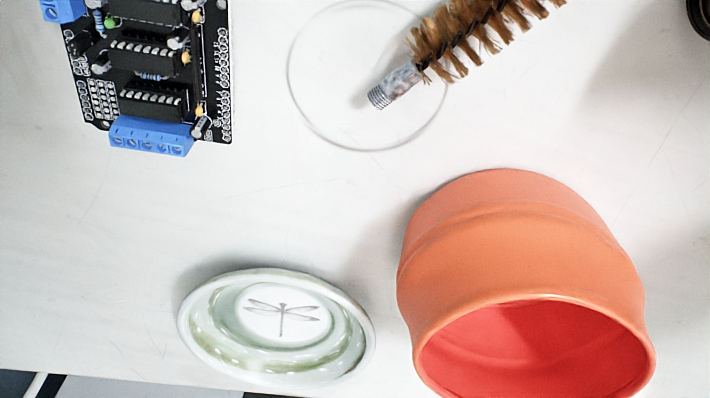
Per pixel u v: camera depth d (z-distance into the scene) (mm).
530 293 145
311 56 166
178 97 160
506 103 174
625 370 185
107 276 248
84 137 193
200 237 226
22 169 205
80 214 220
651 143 182
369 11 155
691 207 200
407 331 265
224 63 155
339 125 183
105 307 265
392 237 220
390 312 255
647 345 157
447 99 174
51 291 258
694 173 189
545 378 211
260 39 163
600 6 151
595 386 193
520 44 160
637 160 187
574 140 182
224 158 196
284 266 236
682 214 203
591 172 191
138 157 198
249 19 159
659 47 158
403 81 154
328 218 214
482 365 218
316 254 229
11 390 508
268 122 184
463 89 171
